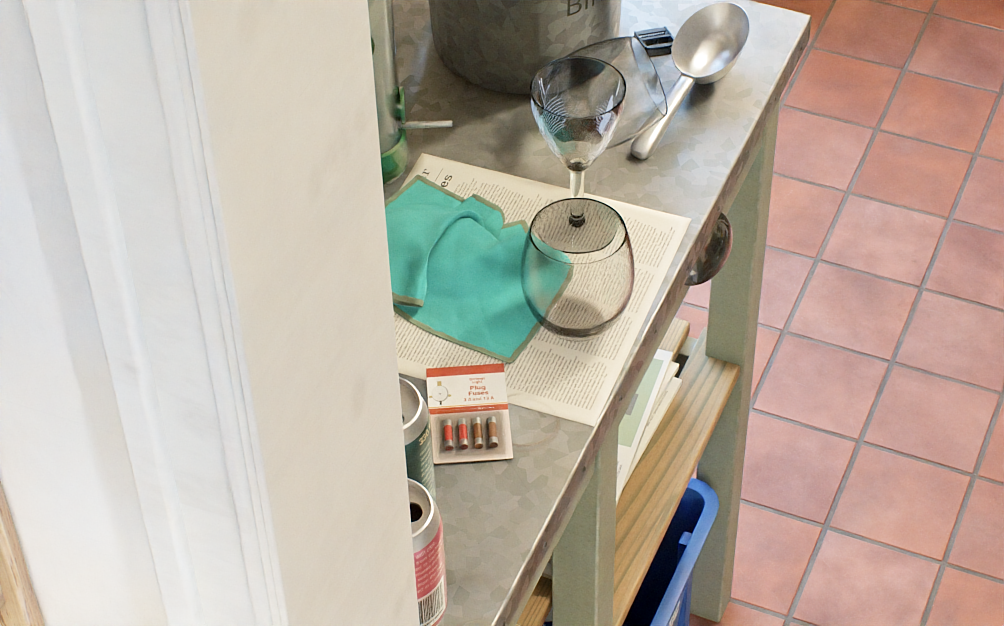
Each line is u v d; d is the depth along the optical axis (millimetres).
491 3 1748
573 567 1804
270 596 929
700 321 2872
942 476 2674
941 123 3149
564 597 1842
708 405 2151
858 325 2861
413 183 1744
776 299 2899
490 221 1695
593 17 1783
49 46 720
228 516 897
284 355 848
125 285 802
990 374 2794
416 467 1433
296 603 943
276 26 755
